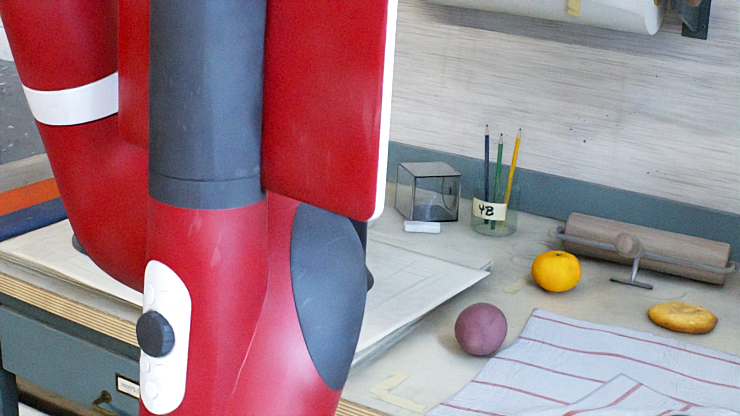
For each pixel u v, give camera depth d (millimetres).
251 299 685
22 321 1330
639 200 1568
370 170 616
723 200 1541
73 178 811
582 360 1161
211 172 644
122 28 743
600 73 1599
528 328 1239
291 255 714
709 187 1549
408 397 1061
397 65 1787
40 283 1280
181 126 636
